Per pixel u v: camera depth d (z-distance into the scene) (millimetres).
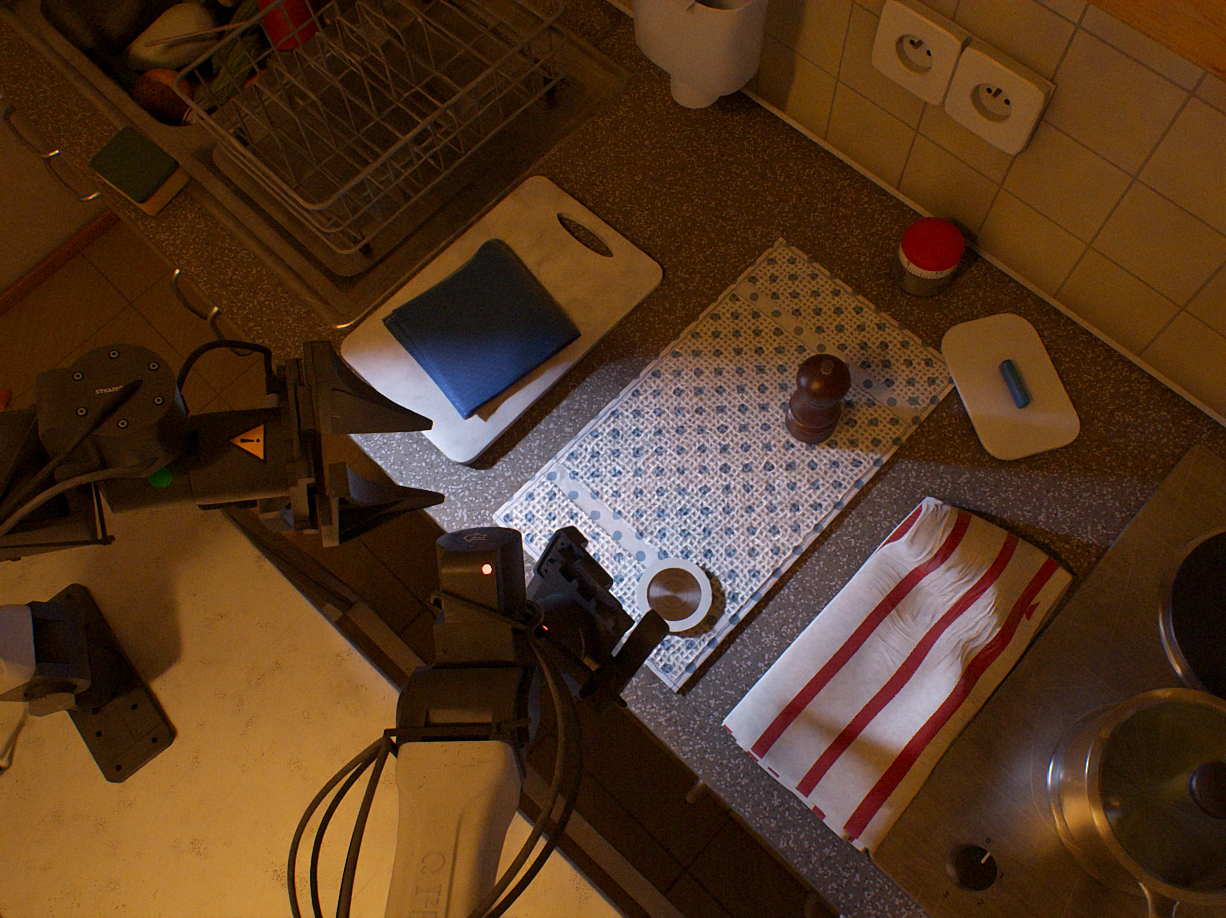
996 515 906
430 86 1138
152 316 2101
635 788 1689
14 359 2082
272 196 1093
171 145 1121
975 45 808
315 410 576
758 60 928
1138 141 768
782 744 830
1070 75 770
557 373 976
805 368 854
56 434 497
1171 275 843
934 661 844
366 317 1023
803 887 1616
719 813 1666
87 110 1152
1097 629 856
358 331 1007
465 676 578
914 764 813
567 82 1124
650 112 1101
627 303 1001
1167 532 884
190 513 985
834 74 974
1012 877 787
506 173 1078
